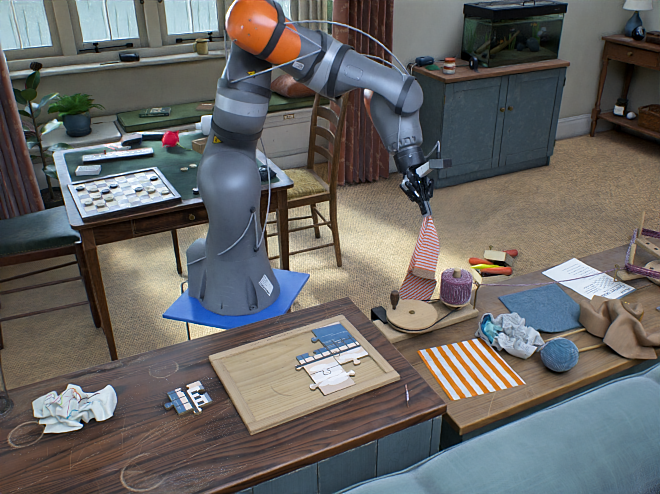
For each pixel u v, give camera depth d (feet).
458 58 14.430
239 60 5.156
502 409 4.382
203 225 12.522
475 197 13.589
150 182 8.280
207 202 5.376
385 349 4.565
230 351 4.506
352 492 3.411
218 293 5.795
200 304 5.994
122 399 4.125
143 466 3.629
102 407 3.962
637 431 3.849
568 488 3.547
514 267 10.963
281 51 4.836
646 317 5.334
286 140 14.840
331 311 4.999
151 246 11.768
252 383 4.234
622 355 4.848
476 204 13.273
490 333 5.082
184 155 9.269
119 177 8.444
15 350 9.032
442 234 12.083
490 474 3.488
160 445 3.770
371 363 4.407
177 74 14.568
